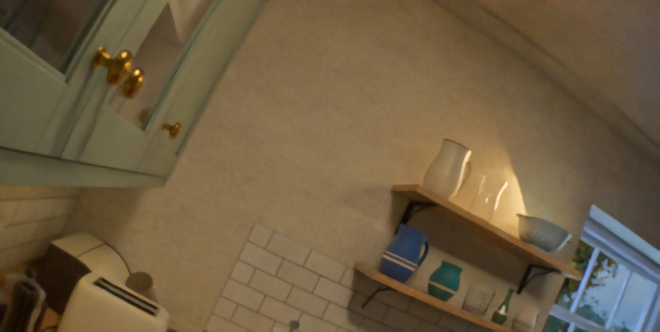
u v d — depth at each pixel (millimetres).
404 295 1781
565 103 2017
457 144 1664
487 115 1914
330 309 1715
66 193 1403
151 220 1600
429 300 1547
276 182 1708
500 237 1640
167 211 1615
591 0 1444
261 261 1669
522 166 1941
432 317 1802
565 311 2274
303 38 1758
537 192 1953
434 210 1757
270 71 1724
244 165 1686
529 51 1954
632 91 1800
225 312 1629
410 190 1600
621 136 2090
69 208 1468
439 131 1859
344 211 1757
